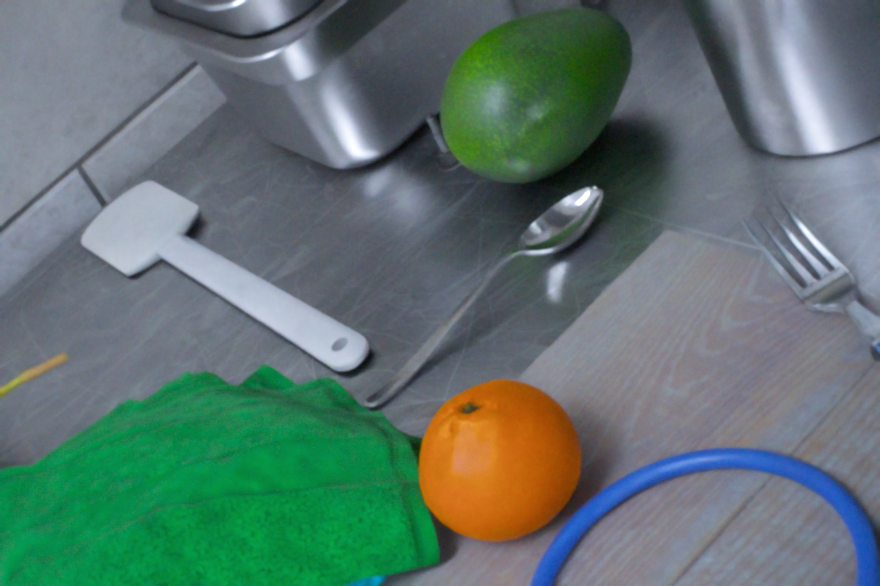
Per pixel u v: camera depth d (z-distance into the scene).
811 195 0.710
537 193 0.794
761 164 0.739
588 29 0.778
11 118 0.934
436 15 0.848
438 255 0.790
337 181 0.875
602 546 0.611
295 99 0.833
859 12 0.684
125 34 0.964
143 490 0.640
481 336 0.733
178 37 0.840
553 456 0.610
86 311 0.886
